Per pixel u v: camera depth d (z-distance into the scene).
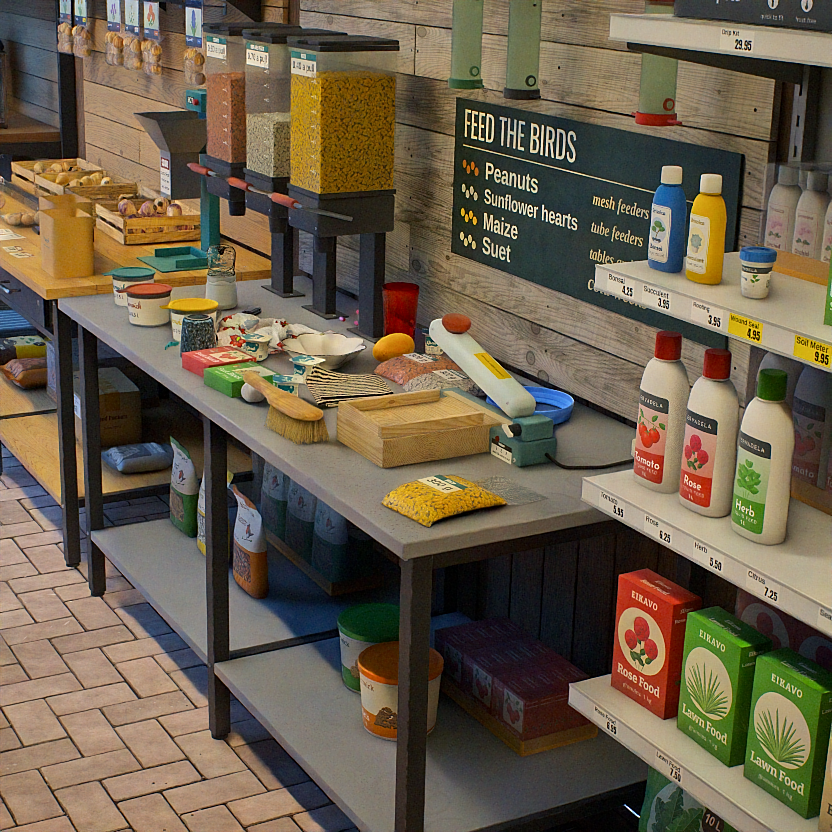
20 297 4.579
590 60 3.063
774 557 2.190
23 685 3.769
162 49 5.124
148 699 3.720
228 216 4.802
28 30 6.435
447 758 3.100
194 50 4.596
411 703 2.646
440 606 3.768
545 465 2.882
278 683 3.391
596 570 3.311
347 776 3.024
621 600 2.541
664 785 2.616
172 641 4.028
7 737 3.525
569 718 3.153
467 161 3.502
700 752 2.392
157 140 4.399
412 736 2.667
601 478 2.492
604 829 3.229
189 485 4.143
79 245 4.296
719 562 2.214
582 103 3.105
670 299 2.238
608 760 3.108
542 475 2.828
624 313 3.055
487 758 3.104
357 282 4.082
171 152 4.373
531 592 3.554
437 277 3.705
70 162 5.918
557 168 3.194
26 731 3.555
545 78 3.208
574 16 3.091
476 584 3.770
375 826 2.856
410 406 3.027
